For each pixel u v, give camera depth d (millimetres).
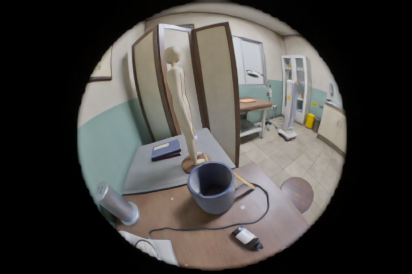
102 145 287
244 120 2089
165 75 598
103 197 120
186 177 428
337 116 760
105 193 135
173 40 522
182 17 814
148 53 496
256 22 1084
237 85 805
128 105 641
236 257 112
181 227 215
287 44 1447
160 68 556
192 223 230
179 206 286
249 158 1432
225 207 235
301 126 1986
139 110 884
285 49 1639
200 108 1006
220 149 578
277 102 2381
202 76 860
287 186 512
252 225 199
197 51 721
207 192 334
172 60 254
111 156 346
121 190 330
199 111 1015
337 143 835
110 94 375
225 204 223
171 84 279
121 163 424
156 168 488
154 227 200
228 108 956
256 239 138
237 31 1230
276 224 175
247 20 1067
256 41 1448
